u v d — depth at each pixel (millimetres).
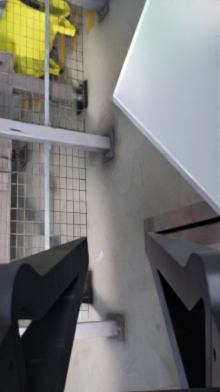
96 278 1866
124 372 1595
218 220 1260
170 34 771
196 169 674
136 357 1531
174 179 1415
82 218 2052
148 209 1540
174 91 745
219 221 1256
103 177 1886
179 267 102
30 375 109
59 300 129
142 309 1522
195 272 86
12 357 79
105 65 1963
